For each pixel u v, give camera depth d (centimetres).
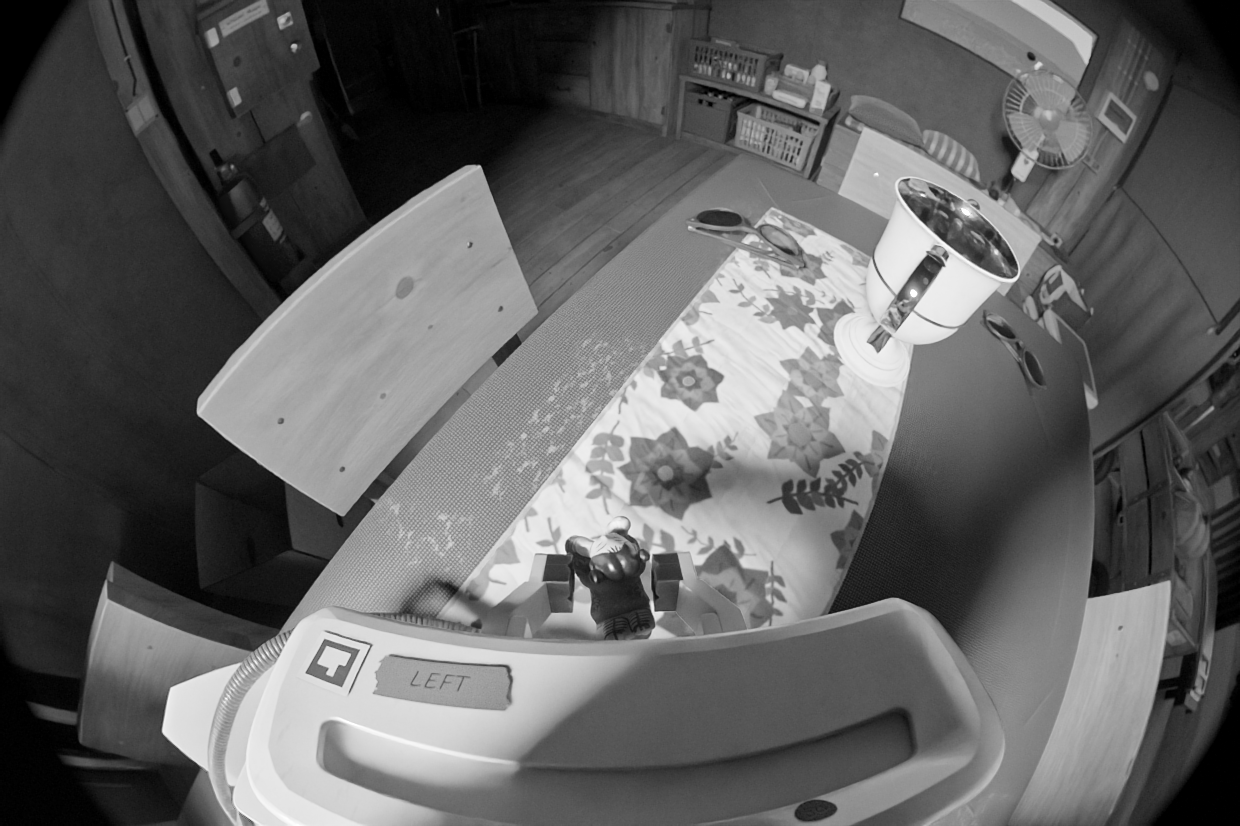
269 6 26.8
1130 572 44.6
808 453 30.3
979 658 19.4
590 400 32.7
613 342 35.7
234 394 22.8
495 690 7.2
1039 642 18.5
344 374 32.7
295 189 70.6
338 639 7.4
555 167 196.6
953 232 26.0
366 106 317.8
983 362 36.1
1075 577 20.8
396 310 35.3
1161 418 54.7
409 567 24.7
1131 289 70.2
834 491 28.5
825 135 176.2
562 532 26.9
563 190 182.6
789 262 41.3
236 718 8.9
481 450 29.9
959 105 127.5
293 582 64.9
